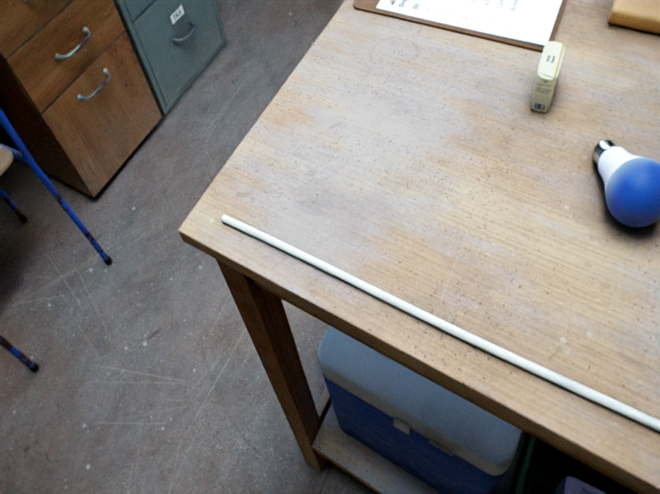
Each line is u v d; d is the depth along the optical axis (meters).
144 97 1.915
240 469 1.309
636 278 0.495
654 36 0.674
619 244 0.517
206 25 2.141
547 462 1.035
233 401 1.407
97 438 1.398
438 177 0.592
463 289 0.512
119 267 1.701
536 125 0.616
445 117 0.642
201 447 1.350
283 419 1.364
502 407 0.452
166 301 1.606
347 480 1.263
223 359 1.477
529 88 0.651
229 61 2.222
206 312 1.567
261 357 0.849
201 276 1.639
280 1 2.422
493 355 0.473
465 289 0.512
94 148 1.778
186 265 1.670
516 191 0.568
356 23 0.769
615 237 0.522
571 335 0.473
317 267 0.544
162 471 1.329
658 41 0.668
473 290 0.510
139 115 1.919
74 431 1.417
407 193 0.585
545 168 0.580
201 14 2.096
